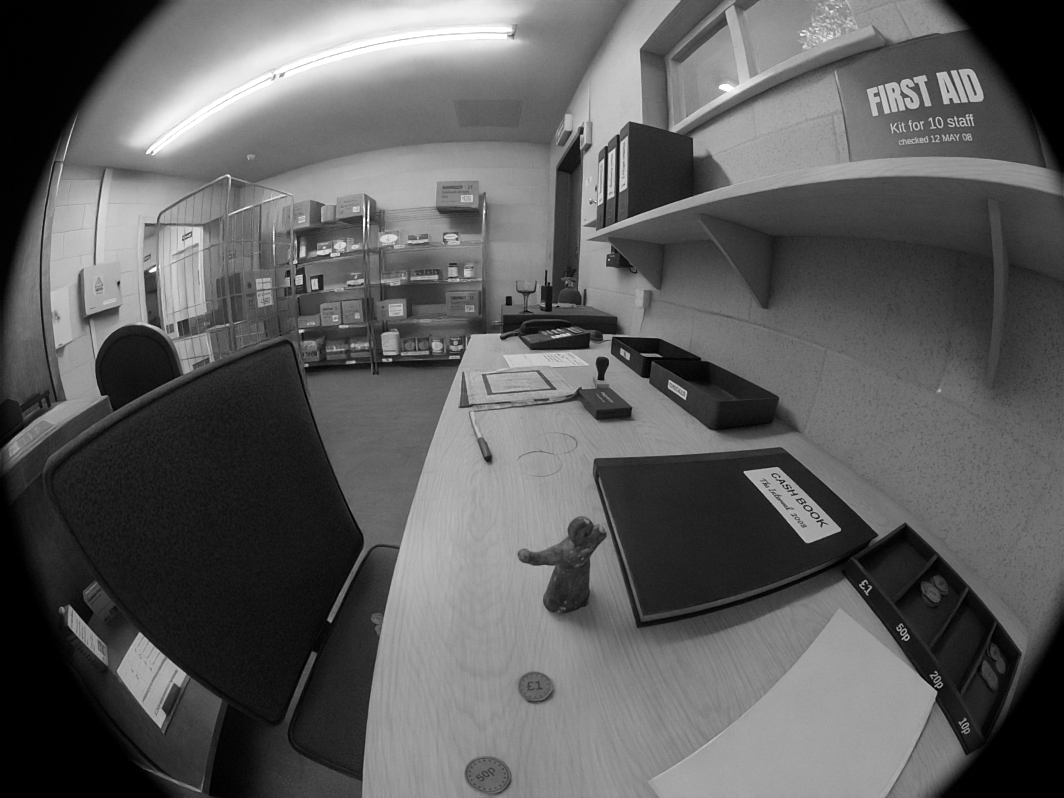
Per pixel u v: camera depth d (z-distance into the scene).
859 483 0.323
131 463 0.101
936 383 0.211
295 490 0.356
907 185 0.111
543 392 0.625
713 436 0.477
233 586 0.195
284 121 1.337
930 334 0.215
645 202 0.710
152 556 0.099
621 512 0.284
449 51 1.145
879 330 0.307
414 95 1.625
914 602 0.121
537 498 0.335
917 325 0.236
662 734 0.108
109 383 0.328
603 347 1.059
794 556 0.209
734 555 0.223
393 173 2.711
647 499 0.302
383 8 0.598
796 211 0.312
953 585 0.101
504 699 0.136
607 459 0.372
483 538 0.274
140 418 0.120
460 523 0.290
